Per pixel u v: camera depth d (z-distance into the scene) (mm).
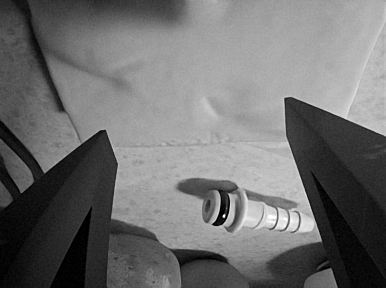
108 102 114
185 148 180
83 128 122
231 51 104
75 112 114
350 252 67
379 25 102
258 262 337
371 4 94
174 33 94
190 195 220
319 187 72
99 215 73
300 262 350
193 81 112
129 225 245
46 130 149
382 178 51
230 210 204
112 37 90
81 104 112
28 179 180
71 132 155
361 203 52
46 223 51
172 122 127
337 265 70
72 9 79
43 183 59
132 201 218
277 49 106
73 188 62
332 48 108
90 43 90
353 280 65
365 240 53
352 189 54
